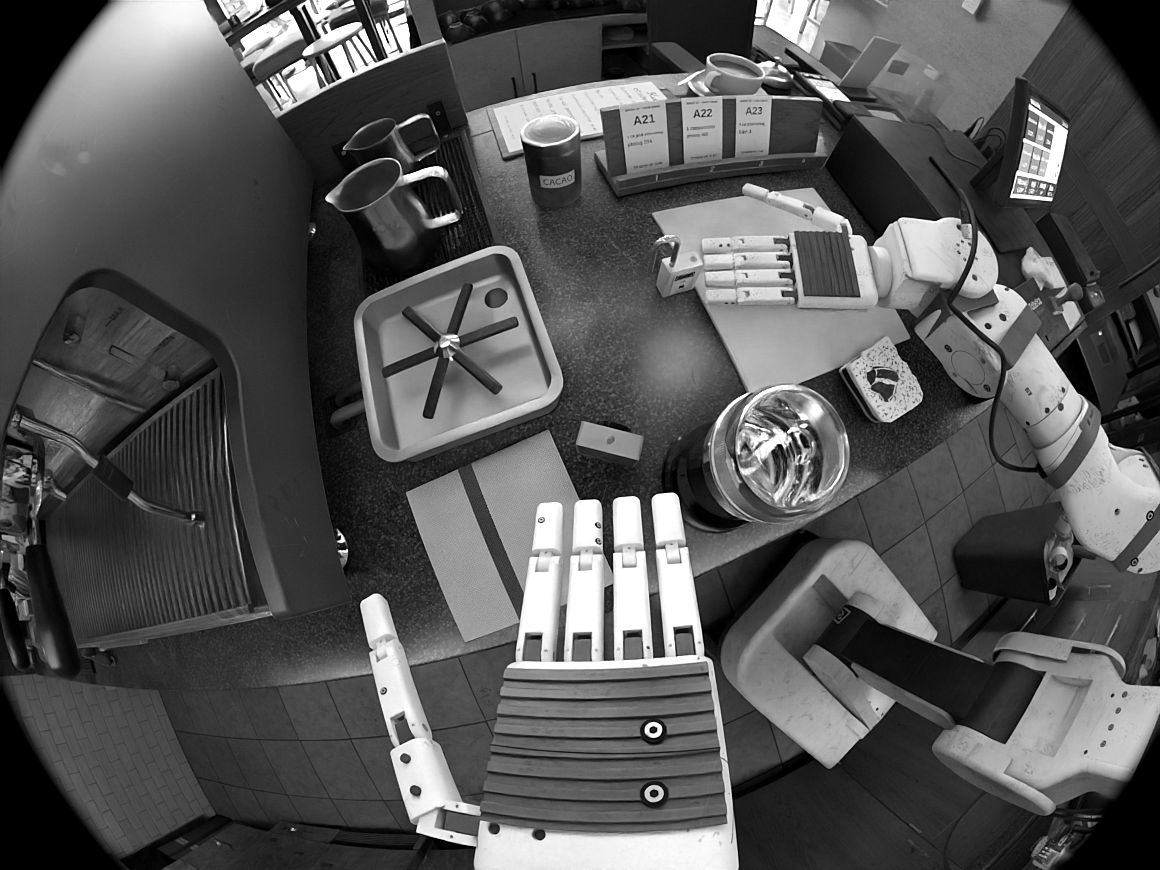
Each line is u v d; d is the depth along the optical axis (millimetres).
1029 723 193
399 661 143
